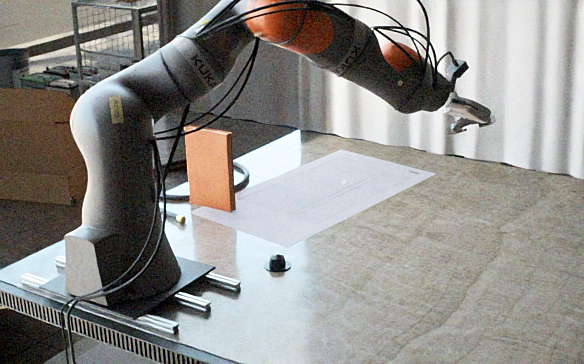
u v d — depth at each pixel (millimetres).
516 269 2150
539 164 2751
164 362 1897
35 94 2475
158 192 2005
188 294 2086
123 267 2006
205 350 1862
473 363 1782
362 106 3029
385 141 3004
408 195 2597
